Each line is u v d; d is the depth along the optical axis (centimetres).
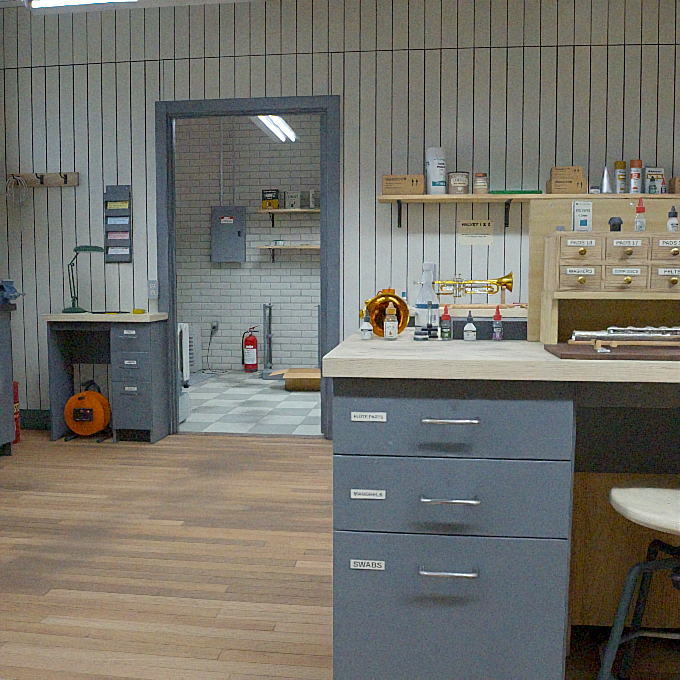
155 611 212.6
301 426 484.1
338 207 430.7
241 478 357.5
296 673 179.2
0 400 384.6
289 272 763.1
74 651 188.5
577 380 136.2
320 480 354.3
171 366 453.9
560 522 141.9
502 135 417.0
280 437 449.4
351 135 427.6
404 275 431.1
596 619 185.2
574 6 405.7
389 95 422.8
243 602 219.4
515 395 140.8
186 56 435.5
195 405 562.7
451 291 428.5
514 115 415.2
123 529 283.1
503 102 415.3
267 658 186.4
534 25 409.2
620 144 409.3
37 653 186.9
